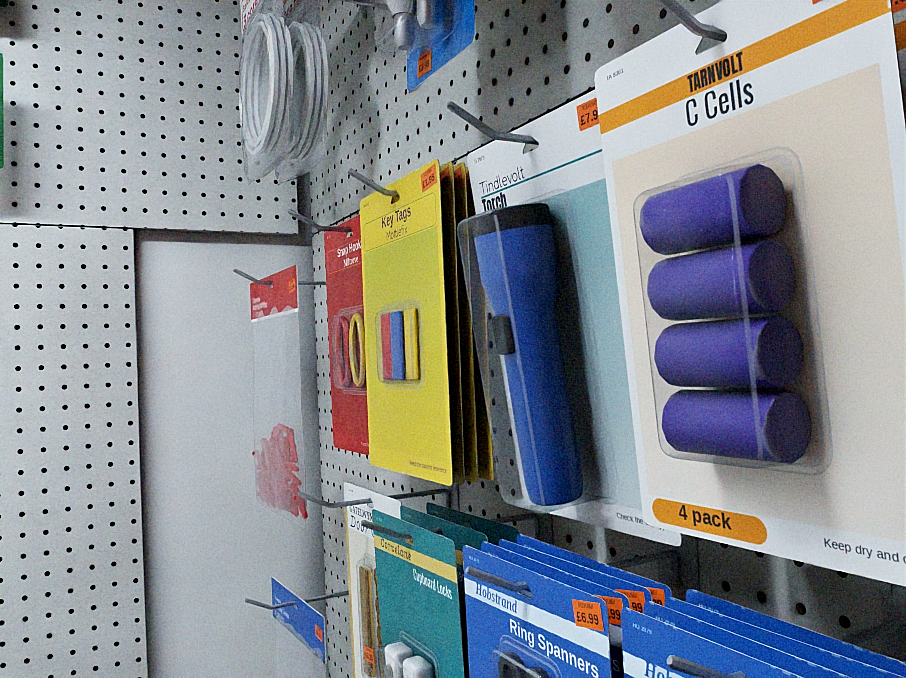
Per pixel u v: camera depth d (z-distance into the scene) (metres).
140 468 0.989
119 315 0.968
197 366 1.029
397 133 0.828
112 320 0.964
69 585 0.925
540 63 0.592
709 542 0.451
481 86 0.671
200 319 1.034
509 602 0.434
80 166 0.955
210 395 1.036
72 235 0.947
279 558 1.068
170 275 1.019
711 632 0.320
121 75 0.983
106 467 0.951
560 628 0.391
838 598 0.377
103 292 0.960
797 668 0.282
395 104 0.831
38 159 0.933
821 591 0.386
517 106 0.621
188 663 1.004
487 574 0.407
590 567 0.434
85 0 0.967
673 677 0.322
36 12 0.939
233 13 1.057
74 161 0.952
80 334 0.945
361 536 0.722
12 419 0.905
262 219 1.062
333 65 1.001
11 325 0.910
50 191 0.937
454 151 0.716
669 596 0.379
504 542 0.488
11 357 0.908
